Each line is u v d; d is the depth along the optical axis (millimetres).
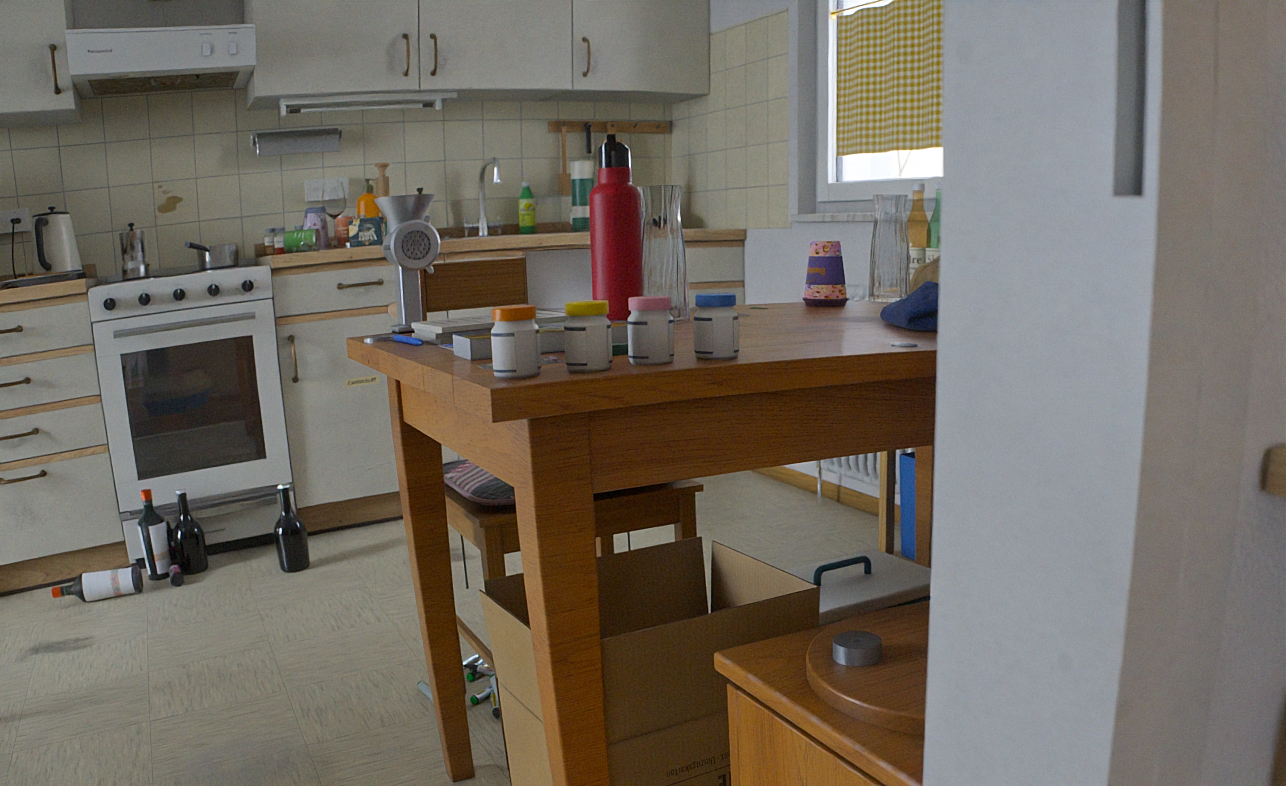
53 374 2522
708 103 3714
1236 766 620
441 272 1805
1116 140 432
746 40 3423
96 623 2438
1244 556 557
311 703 2023
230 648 2291
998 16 466
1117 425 469
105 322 2555
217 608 2548
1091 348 472
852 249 3196
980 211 510
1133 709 515
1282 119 475
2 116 2442
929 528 2195
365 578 2777
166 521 2808
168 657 2233
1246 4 420
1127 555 481
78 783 1667
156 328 2602
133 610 2532
